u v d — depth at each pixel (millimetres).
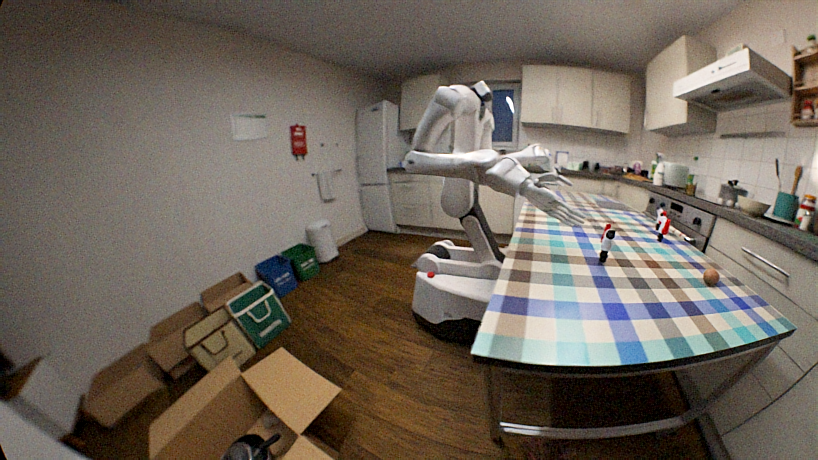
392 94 2285
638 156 2104
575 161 2286
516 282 401
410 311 1161
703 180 1033
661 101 1121
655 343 222
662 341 222
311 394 353
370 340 872
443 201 870
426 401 617
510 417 585
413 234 2431
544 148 2296
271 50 621
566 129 2168
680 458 275
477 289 891
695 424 370
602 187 1825
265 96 751
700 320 240
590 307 322
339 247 1914
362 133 1960
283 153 1090
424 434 475
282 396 284
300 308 926
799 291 171
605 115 1764
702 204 618
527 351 239
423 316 989
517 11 1038
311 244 1538
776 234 261
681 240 620
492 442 479
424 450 414
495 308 325
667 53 880
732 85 449
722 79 450
